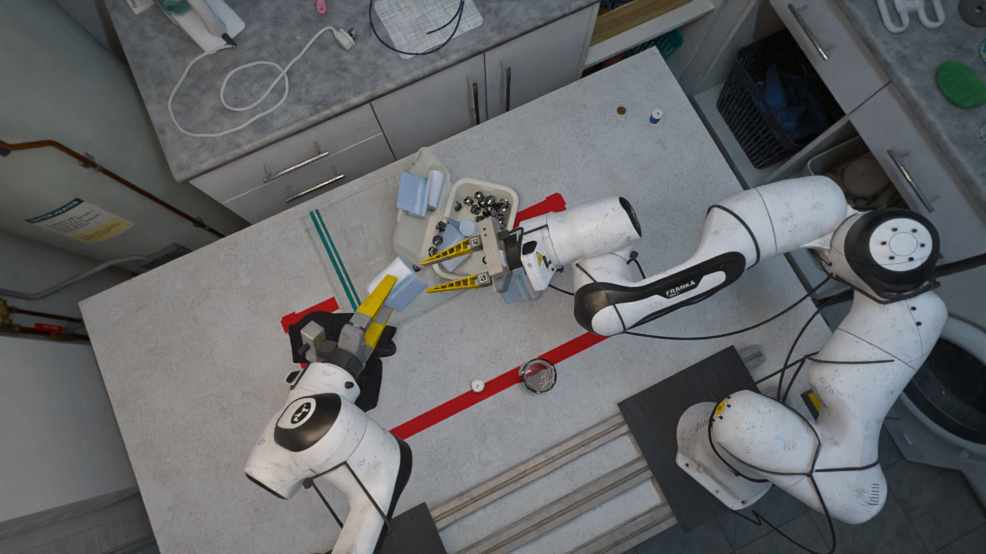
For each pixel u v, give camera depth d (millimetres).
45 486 1051
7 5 964
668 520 1100
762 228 765
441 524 1098
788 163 1705
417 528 1091
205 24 1139
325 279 1244
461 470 1158
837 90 1384
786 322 1224
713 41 1754
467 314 1228
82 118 1139
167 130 1153
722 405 812
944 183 1227
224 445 1169
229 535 1131
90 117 1157
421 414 1182
